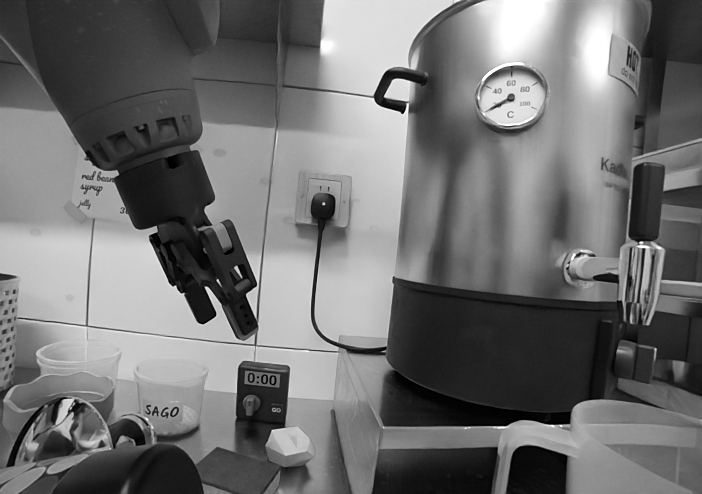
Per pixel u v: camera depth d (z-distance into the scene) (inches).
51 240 20.94
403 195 14.41
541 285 9.82
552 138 9.76
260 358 22.27
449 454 16.34
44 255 20.91
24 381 18.75
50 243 20.93
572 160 9.69
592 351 9.95
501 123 10.12
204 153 21.71
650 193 7.52
